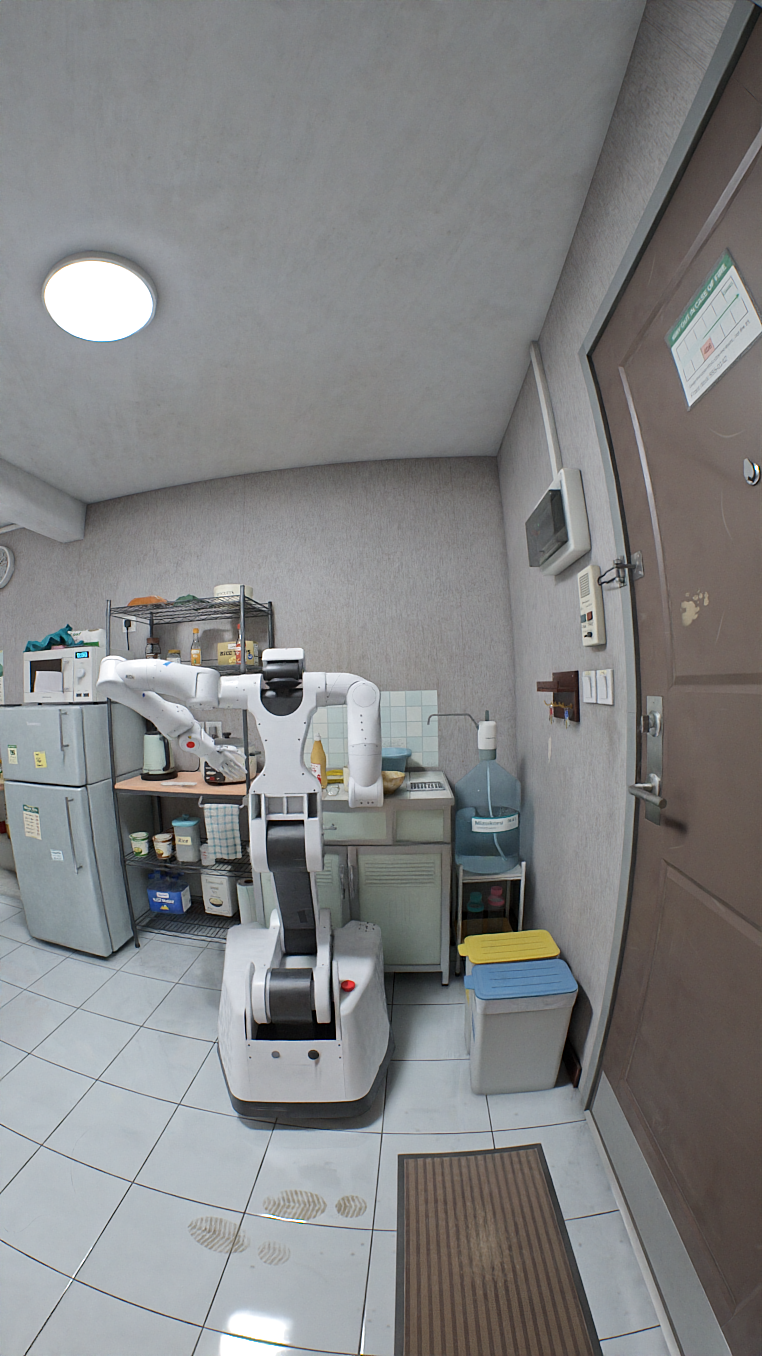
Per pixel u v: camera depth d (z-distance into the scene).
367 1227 0.574
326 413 1.684
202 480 2.208
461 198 0.698
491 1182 0.669
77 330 0.939
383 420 1.754
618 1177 0.587
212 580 2.193
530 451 1.495
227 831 1.695
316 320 1.141
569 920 1.227
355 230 0.806
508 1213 0.573
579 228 0.723
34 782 1.688
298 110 0.471
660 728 0.772
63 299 0.810
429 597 2.086
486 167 0.605
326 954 1.172
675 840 0.700
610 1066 0.790
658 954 0.700
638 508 0.802
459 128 0.512
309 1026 0.997
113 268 0.782
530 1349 0.243
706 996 0.522
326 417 1.714
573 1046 1.036
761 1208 0.225
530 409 1.416
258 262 0.888
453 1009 1.408
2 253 0.639
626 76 0.316
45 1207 0.478
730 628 0.553
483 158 0.582
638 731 0.860
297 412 1.663
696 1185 0.362
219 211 0.706
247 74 0.377
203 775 1.875
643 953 0.759
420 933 1.561
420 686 2.084
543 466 1.374
